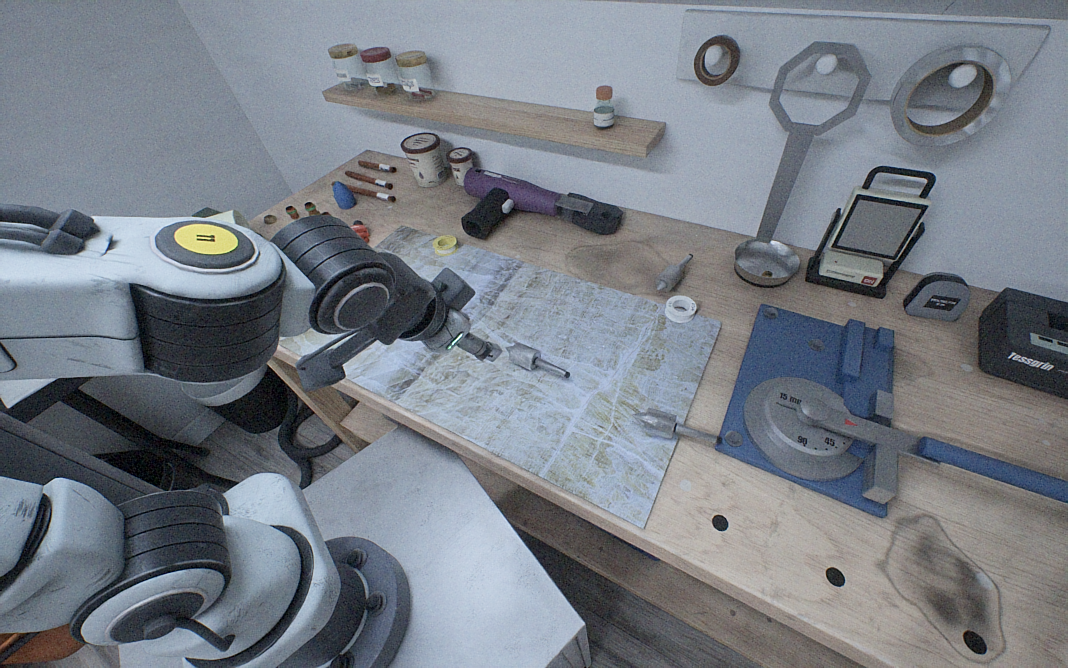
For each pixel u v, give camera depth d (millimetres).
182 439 1513
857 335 604
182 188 1292
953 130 513
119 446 1361
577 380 627
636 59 710
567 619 504
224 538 319
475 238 884
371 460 657
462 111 850
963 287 611
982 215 633
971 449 524
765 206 709
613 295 740
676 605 935
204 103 1274
